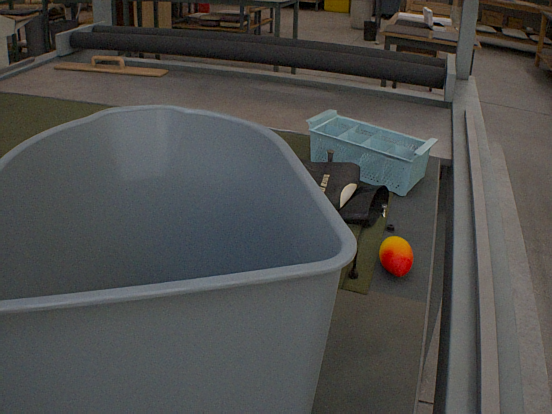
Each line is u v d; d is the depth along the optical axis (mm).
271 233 534
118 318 300
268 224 541
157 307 304
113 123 577
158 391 345
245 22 6807
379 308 695
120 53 5367
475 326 638
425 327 666
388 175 995
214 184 598
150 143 597
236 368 353
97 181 576
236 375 358
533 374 602
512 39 7549
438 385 629
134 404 346
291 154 471
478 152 1184
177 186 613
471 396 532
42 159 505
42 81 1702
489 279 703
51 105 1449
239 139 557
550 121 4504
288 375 374
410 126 1369
